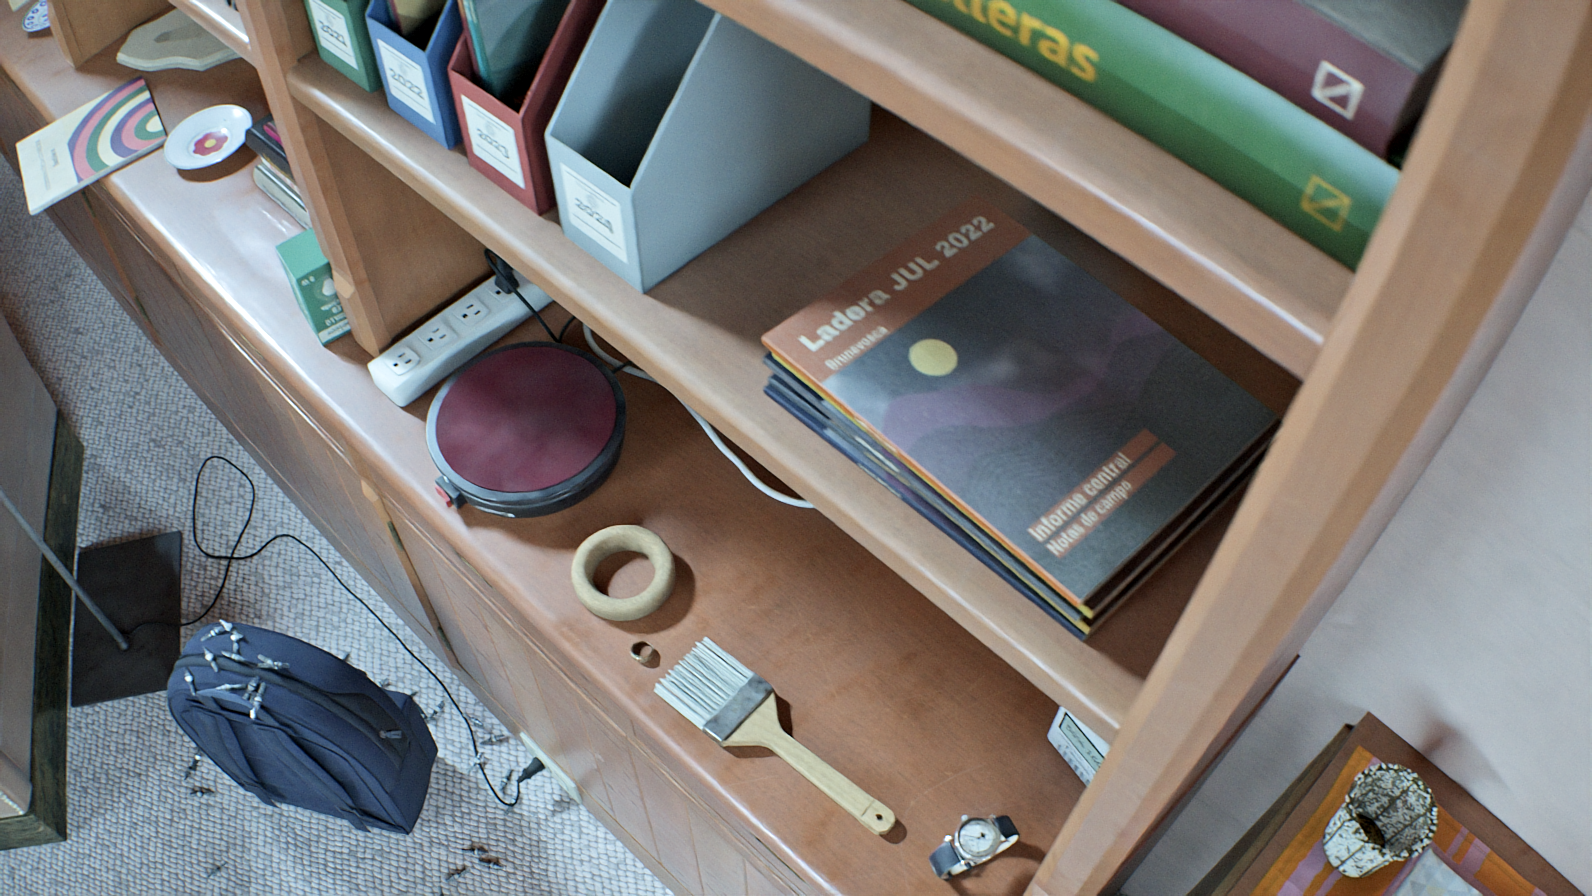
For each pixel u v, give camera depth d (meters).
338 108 0.990
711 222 0.883
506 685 1.731
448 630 1.795
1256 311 0.446
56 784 1.879
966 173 0.945
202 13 1.082
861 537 0.803
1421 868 1.072
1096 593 0.724
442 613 1.740
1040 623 0.754
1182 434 0.772
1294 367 0.450
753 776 1.141
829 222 0.916
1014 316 0.818
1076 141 0.476
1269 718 1.310
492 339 1.377
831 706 1.175
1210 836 1.565
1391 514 0.901
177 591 2.094
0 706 1.718
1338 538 0.483
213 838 1.886
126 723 1.980
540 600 1.228
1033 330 0.812
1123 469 0.759
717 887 1.577
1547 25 0.274
